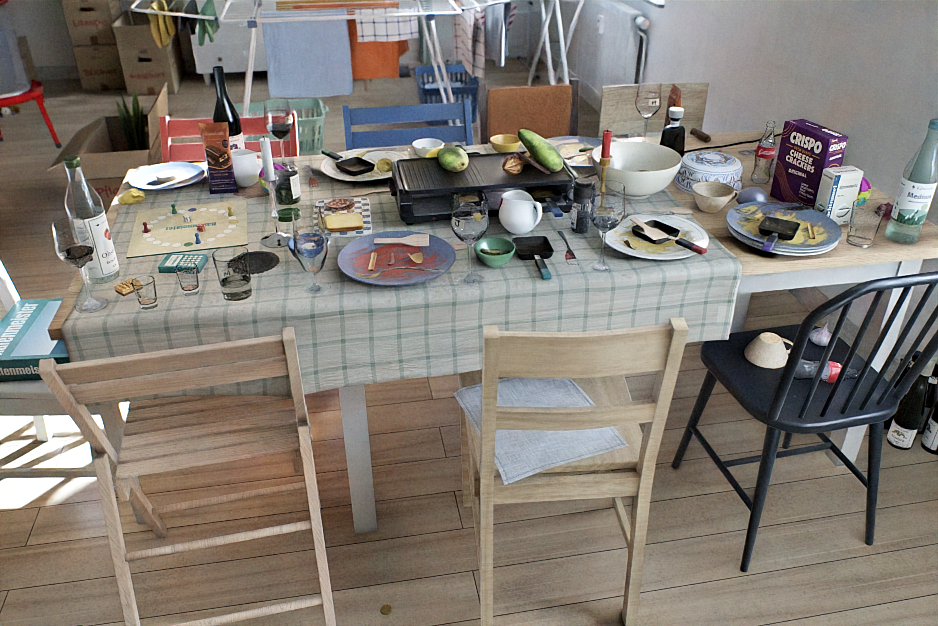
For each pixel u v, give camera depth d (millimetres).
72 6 5410
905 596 1925
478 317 1713
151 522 1982
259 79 5999
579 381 1927
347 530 2109
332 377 1662
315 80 3778
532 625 1856
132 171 2305
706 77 3768
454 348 1723
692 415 2191
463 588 1947
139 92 5602
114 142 4198
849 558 2028
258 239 1913
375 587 1949
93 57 5965
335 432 2455
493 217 2026
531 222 1907
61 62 5978
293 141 2554
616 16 4544
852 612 1885
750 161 2385
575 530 2111
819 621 1864
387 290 1695
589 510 2174
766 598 1921
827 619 1869
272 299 1662
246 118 2542
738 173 2143
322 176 2266
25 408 1909
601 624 1858
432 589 1944
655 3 4161
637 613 1830
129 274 1761
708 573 1987
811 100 2963
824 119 2896
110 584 1951
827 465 2330
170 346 1623
